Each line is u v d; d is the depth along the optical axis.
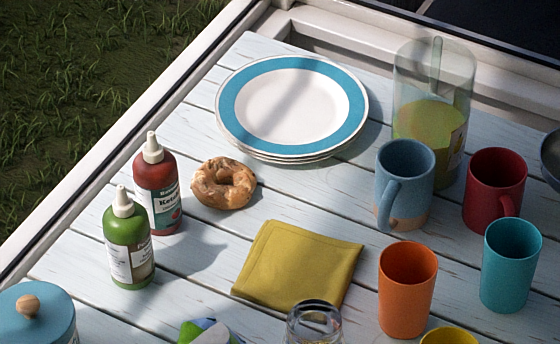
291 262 1.676
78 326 1.606
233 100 1.867
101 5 3.285
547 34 3.200
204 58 2.122
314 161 1.789
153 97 2.098
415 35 2.195
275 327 1.605
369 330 1.600
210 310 1.624
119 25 3.229
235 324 1.608
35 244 1.826
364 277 1.663
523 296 1.598
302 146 1.796
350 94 1.874
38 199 2.764
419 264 1.573
